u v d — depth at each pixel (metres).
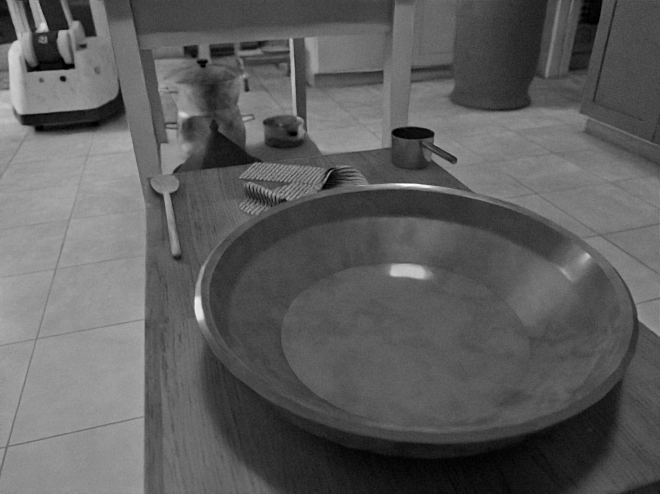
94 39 2.857
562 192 1.957
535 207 1.852
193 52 4.237
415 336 0.562
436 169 0.999
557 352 0.509
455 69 2.937
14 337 1.282
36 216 1.850
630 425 0.472
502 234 0.658
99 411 1.076
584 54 3.680
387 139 1.277
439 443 0.353
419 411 0.473
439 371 0.516
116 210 1.881
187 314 0.624
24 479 0.940
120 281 1.488
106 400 1.102
